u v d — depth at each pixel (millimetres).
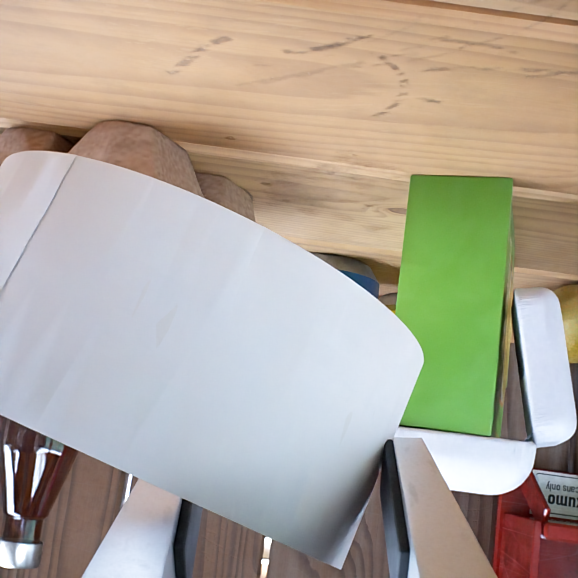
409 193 335
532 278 478
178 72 273
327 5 222
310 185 368
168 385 140
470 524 681
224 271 146
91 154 316
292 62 255
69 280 145
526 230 390
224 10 230
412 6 220
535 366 306
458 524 149
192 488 139
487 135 289
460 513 152
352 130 301
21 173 163
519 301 313
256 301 147
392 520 157
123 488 686
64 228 150
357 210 395
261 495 145
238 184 380
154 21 241
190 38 248
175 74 274
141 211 148
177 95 291
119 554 141
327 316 153
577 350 460
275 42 244
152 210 148
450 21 222
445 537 145
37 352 141
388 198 371
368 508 682
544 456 693
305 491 151
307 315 151
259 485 145
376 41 235
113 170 152
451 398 312
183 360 142
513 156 305
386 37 233
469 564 139
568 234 388
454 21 222
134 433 138
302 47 245
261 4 224
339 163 344
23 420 138
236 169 360
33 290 146
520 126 278
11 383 140
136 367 140
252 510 144
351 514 167
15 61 281
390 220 404
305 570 672
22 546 599
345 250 472
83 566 669
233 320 145
